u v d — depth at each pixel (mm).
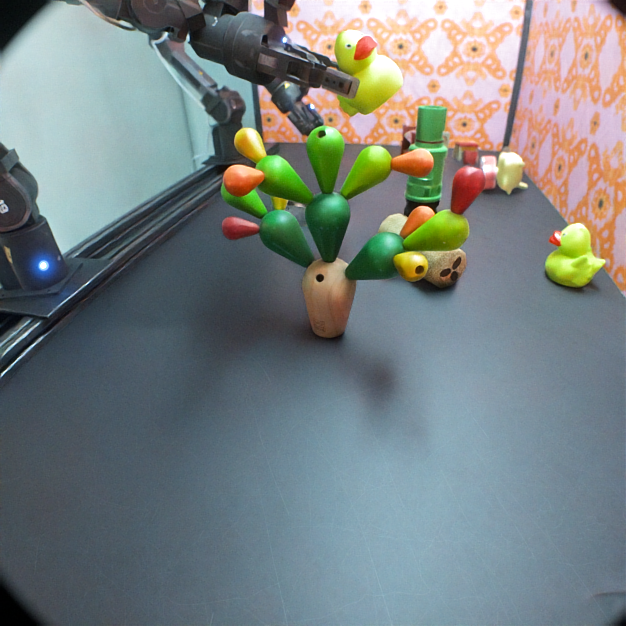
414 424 325
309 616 209
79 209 1152
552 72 777
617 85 501
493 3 925
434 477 284
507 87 1053
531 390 352
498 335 420
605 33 515
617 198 512
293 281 524
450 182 883
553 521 249
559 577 218
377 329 433
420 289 501
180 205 705
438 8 965
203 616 208
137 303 487
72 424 327
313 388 361
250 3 398
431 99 1121
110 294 507
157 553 238
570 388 351
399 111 1163
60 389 362
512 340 412
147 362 395
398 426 323
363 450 305
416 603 213
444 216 295
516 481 277
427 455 299
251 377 374
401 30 1021
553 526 246
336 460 298
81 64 1042
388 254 327
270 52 351
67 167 1077
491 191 830
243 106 927
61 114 1015
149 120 1421
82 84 1066
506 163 768
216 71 1525
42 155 979
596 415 323
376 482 282
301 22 1056
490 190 836
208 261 578
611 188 530
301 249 385
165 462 297
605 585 208
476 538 244
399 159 329
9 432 316
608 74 526
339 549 242
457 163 1029
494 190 836
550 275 512
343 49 359
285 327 439
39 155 969
